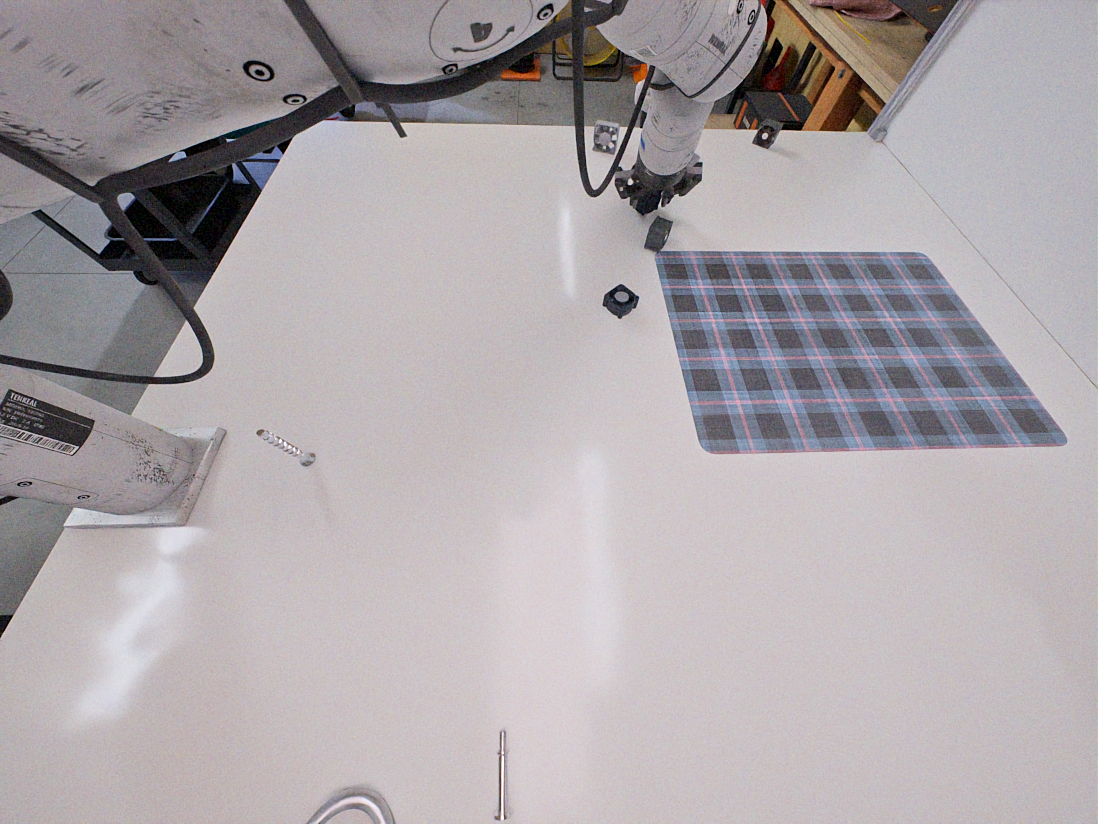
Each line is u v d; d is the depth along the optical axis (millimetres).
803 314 548
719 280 577
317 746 300
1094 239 503
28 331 1501
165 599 346
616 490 411
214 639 332
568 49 2649
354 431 434
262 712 309
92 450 308
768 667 336
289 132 130
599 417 454
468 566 368
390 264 571
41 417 276
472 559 371
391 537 379
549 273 574
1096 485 434
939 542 396
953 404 480
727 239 628
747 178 720
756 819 288
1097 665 346
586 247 606
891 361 511
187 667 322
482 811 285
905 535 398
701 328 528
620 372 488
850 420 463
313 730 304
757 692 327
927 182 716
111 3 93
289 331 502
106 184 133
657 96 377
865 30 980
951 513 411
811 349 517
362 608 348
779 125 747
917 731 318
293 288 540
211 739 300
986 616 363
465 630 342
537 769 298
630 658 336
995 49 607
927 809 294
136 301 1596
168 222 1324
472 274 567
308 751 298
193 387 455
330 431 433
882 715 322
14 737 296
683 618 353
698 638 345
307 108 127
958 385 495
